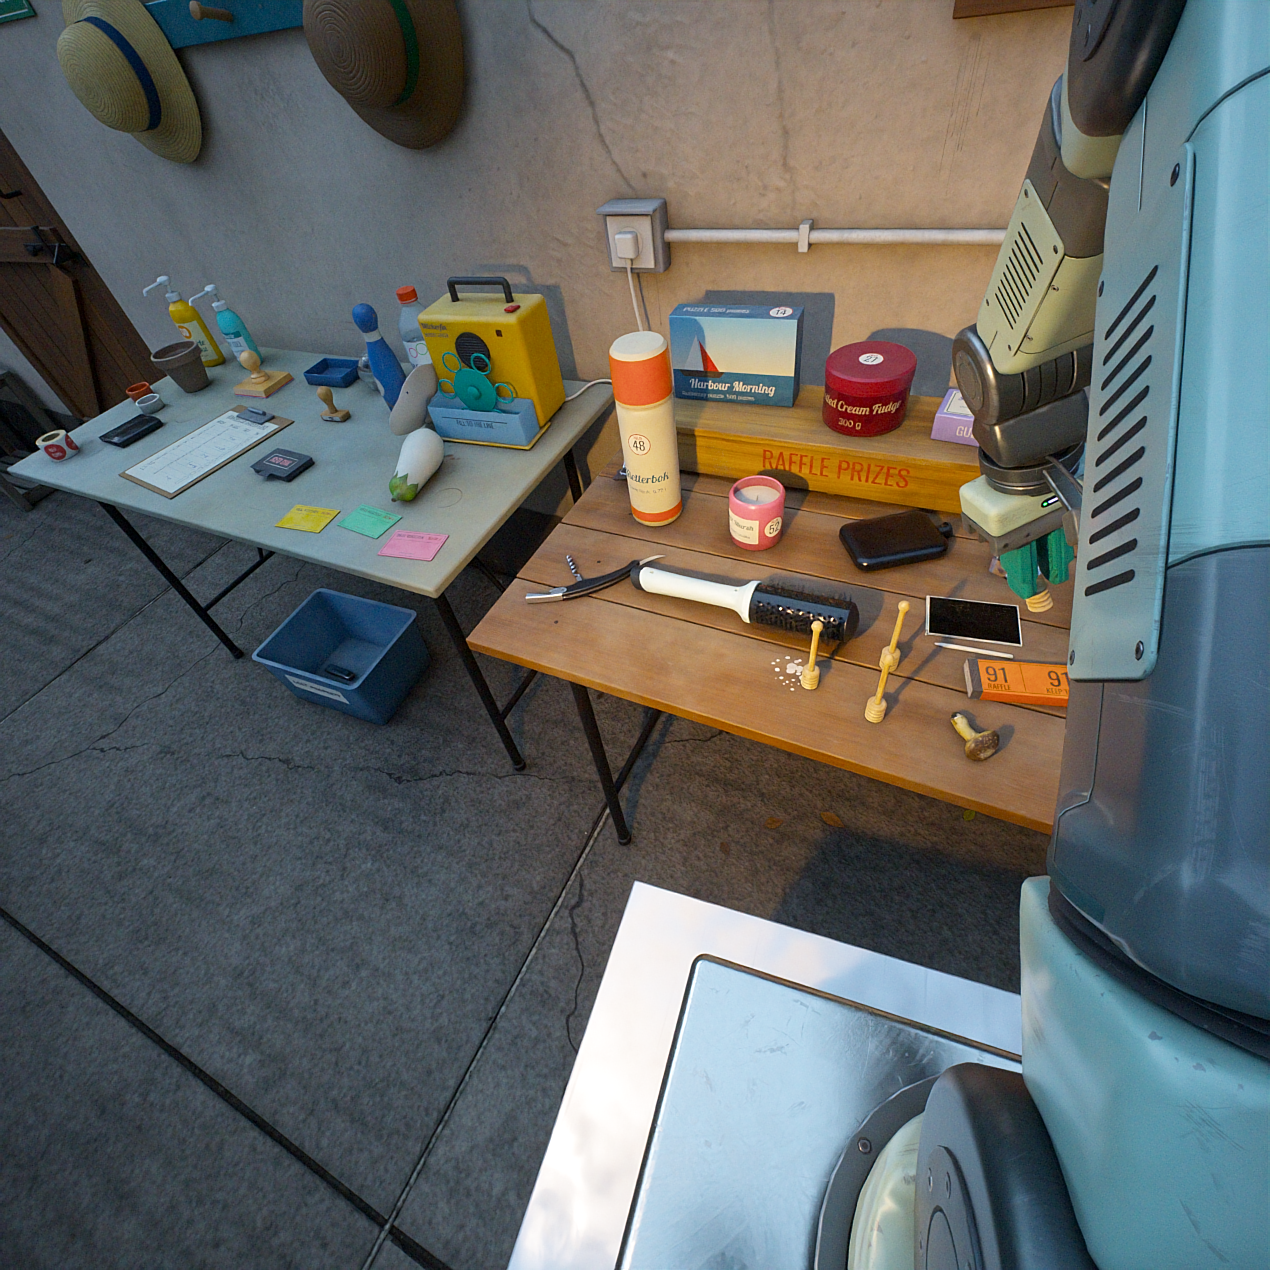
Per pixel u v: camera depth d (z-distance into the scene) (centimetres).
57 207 187.5
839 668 80.9
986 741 68.3
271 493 128.8
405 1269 104.1
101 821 171.6
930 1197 18.9
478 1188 109.7
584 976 129.6
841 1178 26.8
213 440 147.1
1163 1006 12.9
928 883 132.3
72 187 178.5
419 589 103.6
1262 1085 11.0
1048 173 29.4
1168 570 13.2
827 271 109.1
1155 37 15.5
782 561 95.3
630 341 87.1
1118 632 14.9
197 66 134.9
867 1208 23.5
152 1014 136.4
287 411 153.2
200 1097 124.7
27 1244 113.2
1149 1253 11.9
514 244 131.3
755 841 143.2
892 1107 28.1
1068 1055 14.4
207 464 139.7
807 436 98.5
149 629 223.1
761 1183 29.4
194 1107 123.8
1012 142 87.8
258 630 214.8
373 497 122.6
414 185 131.9
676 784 155.4
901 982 54.6
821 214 103.7
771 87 95.1
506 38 106.0
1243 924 11.4
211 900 152.0
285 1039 129.4
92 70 130.5
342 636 203.4
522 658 89.8
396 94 111.1
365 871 151.5
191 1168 117.3
